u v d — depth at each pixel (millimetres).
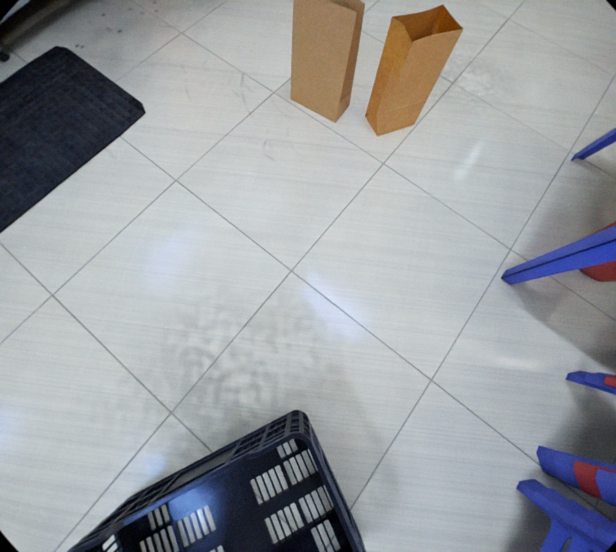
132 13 1111
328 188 905
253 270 819
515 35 1147
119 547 580
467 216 895
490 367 764
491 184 932
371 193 906
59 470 661
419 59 729
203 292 796
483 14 1177
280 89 1020
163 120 963
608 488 540
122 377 725
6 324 752
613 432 727
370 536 647
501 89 1059
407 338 779
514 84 1068
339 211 883
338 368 751
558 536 553
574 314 815
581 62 1116
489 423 724
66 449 674
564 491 685
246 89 1014
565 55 1124
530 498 642
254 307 789
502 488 683
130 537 617
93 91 982
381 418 719
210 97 998
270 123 973
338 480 676
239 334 767
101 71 1018
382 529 651
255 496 656
